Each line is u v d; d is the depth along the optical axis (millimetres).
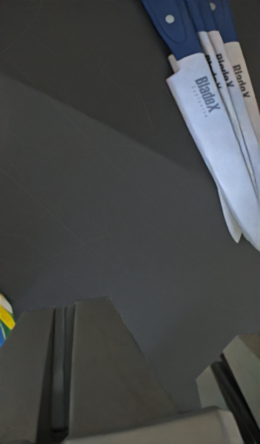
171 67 278
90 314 58
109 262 315
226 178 318
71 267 303
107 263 314
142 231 317
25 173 264
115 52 258
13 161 257
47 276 297
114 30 252
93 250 305
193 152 311
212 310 382
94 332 53
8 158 255
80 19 240
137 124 284
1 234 271
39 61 240
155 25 251
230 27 257
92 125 271
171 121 293
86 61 253
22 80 241
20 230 276
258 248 355
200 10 243
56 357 52
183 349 386
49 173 270
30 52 236
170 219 324
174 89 281
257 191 320
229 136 293
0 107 241
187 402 424
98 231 301
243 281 386
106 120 273
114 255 314
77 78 255
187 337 381
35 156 262
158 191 310
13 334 56
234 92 279
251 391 70
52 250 291
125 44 258
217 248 356
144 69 271
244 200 326
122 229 309
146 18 257
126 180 296
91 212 294
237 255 369
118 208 301
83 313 59
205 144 303
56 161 269
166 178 309
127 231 311
